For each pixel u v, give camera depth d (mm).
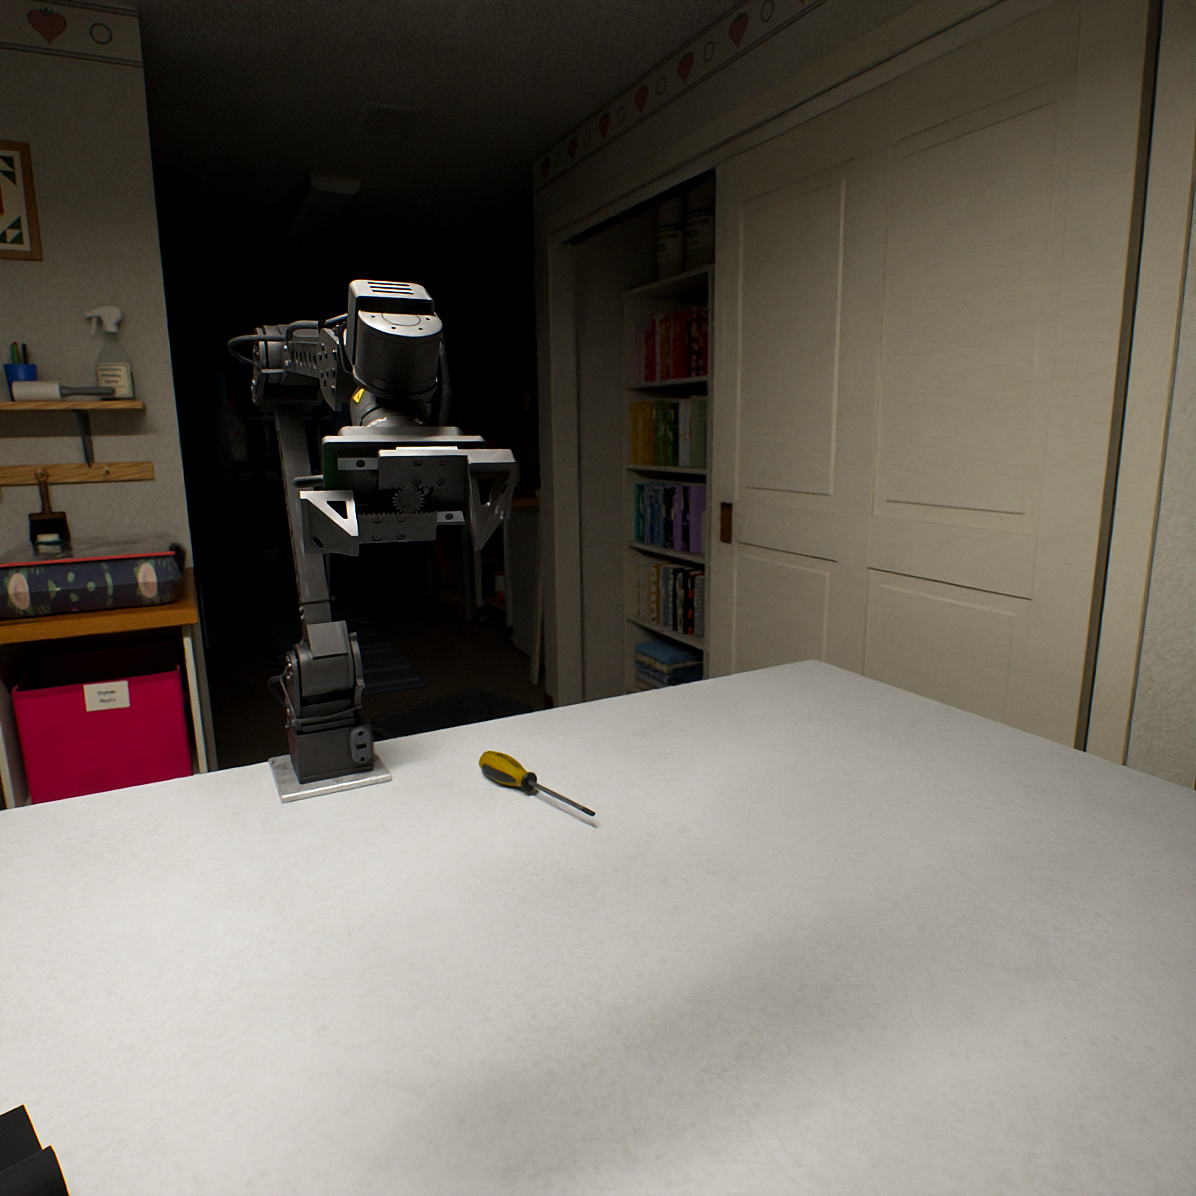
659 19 2117
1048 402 1432
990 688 1598
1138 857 845
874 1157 500
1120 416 1339
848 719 1268
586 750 1159
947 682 1691
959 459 1607
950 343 1596
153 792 1032
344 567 6543
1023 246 1434
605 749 1162
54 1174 447
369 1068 578
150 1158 501
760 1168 494
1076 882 802
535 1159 503
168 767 1849
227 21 2076
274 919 759
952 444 1618
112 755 1789
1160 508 1263
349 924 751
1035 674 1503
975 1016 621
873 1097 546
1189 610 1240
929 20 1519
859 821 938
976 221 1512
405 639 4998
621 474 3558
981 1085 554
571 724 1262
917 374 1676
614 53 2313
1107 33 1256
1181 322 1205
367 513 531
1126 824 917
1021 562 1505
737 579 2327
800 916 756
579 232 2933
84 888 810
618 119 2601
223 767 3098
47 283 2013
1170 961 677
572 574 3450
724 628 2395
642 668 3627
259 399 1022
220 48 2224
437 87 2528
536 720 1281
